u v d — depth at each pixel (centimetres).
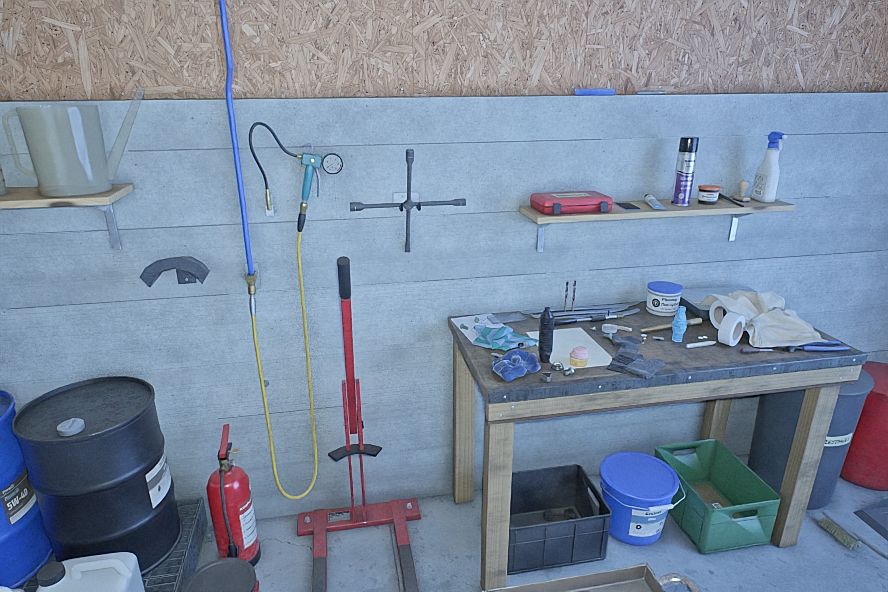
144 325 202.7
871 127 229.5
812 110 222.0
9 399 192.5
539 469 235.6
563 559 214.9
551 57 206.2
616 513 223.9
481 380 176.2
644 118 210.5
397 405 233.6
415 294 218.0
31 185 180.6
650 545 226.2
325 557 216.9
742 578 211.1
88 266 192.3
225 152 187.9
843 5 219.8
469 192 207.9
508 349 195.5
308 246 203.9
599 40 207.3
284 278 206.3
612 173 215.6
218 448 225.2
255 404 221.5
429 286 217.9
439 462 247.4
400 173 200.8
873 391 242.4
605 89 206.9
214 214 194.1
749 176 226.9
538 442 253.7
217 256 199.1
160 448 195.3
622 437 261.7
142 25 179.5
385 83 198.8
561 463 260.3
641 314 224.6
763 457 248.7
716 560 219.0
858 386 224.4
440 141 199.6
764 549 224.0
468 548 225.2
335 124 191.1
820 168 231.6
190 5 180.0
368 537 230.8
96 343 201.8
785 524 220.3
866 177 237.2
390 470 244.1
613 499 222.7
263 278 204.9
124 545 187.7
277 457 231.6
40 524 198.4
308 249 204.3
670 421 263.7
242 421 223.0
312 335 216.0
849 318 262.1
